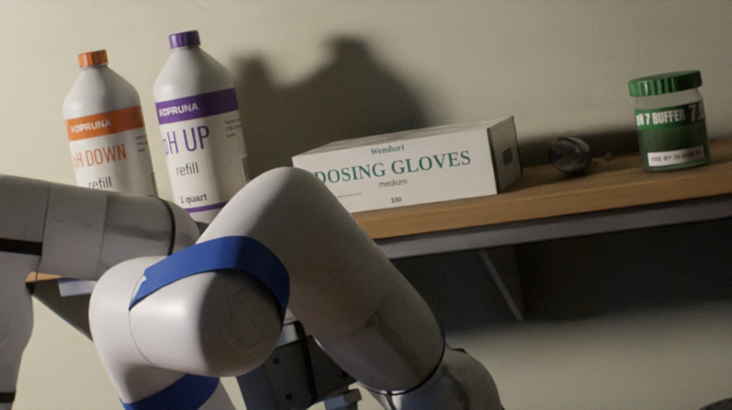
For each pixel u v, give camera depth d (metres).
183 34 1.274
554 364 1.349
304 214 0.774
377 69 1.349
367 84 1.356
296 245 0.771
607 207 1.061
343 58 1.359
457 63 1.320
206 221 1.272
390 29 1.336
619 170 1.148
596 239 1.309
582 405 1.348
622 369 1.326
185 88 1.253
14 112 1.505
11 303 0.928
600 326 1.325
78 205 0.944
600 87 1.277
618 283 1.310
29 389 1.578
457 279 1.366
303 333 0.991
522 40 1.294
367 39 1.346
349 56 1.356
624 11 1.255
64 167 1.496
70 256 0.940
